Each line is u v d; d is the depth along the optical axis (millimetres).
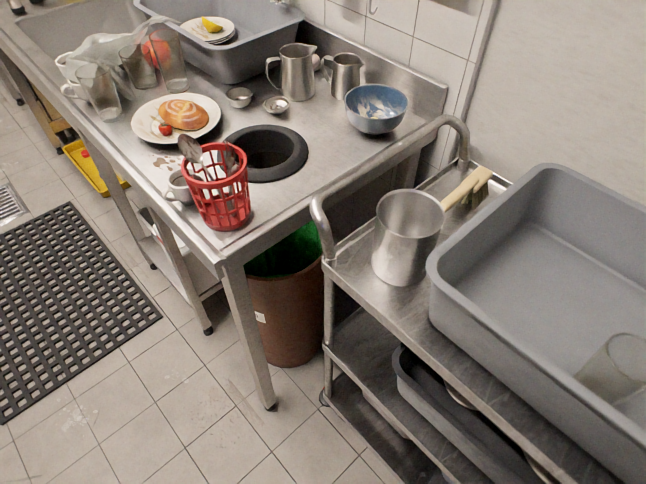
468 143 945
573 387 518
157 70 1199
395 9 966
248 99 1070
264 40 1113
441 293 640
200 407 1458
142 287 1777
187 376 1529
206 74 1187
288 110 1073
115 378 1523
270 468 1337
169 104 1020
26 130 2487
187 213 837
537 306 751
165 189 805
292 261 1474
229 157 777
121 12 1624
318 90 1136
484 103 931
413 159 1099
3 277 1793
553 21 746
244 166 730
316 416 1441
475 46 869
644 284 769
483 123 960
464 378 669
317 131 1016
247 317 975
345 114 1063
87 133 1027
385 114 1039
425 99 1016
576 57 748
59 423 1421
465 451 884
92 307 1700
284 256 1463
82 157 2320
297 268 1492
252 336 1045
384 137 1002
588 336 714
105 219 2028
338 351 1058
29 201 2104
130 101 1095
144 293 1745
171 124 1004
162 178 903
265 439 1393
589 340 709
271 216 833
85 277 1795
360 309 1119
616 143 773
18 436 1394
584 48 732
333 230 1748
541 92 826
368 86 1024
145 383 1512
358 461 1352
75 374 1521
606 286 780
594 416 535
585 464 590
